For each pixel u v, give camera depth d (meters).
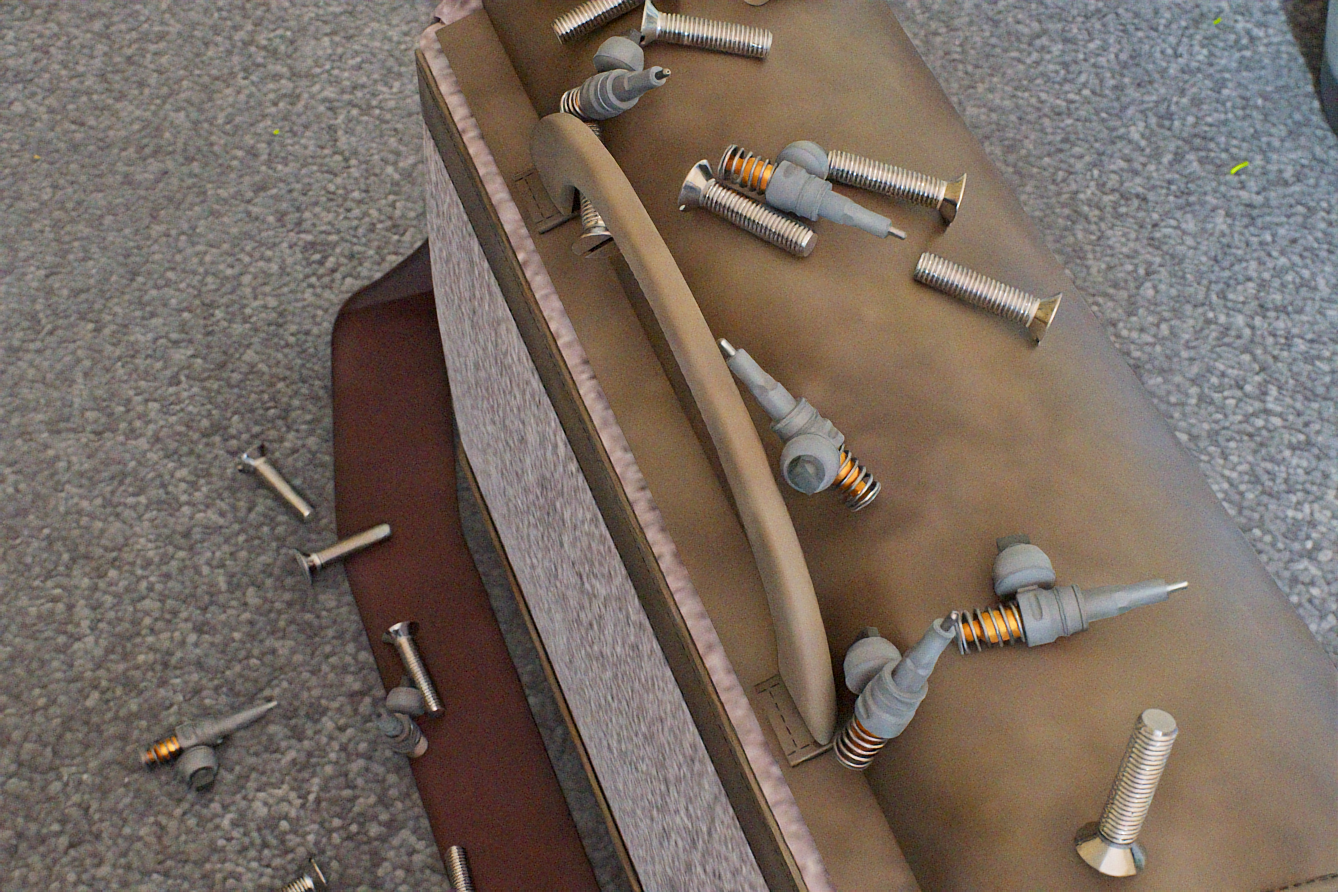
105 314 0.860
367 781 0.732
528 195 0.580
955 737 0.444
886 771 0.458
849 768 0.472
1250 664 0.464
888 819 0.462
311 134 0.926
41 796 0.727
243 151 0.919
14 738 0.741
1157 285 0.878
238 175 0.910
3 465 0.813
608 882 0.710
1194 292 0.875
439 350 0.843
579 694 0.671
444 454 0.815
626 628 0.565
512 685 0.753
